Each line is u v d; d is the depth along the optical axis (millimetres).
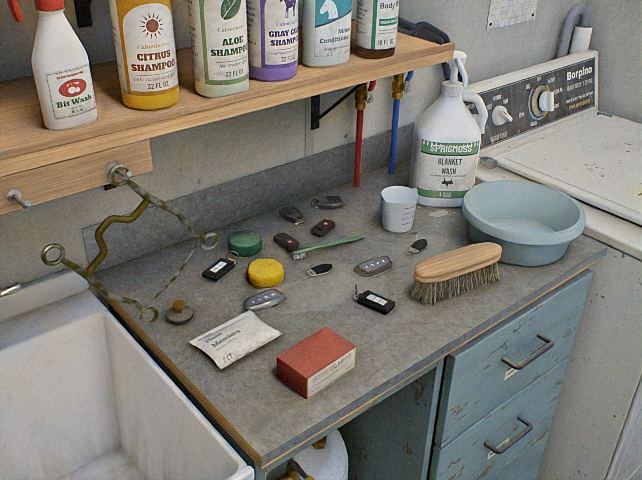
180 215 987
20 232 1193
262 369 1092
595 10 2036
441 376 1281
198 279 1306
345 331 1179
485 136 1793
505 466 1615
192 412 1038
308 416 1006
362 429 1505
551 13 1963
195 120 970
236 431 988
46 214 1211
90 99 907
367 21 1170
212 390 1049
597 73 2074
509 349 1350
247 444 971
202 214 1434
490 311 1236
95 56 1150
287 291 1277
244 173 1467
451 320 1211
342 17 1126
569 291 1425
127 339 1183
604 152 1772
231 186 1454
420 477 1386
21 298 1221
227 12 947
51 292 1255
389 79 1639
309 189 1612
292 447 980
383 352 1133
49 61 847
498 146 1838
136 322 1189
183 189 1381
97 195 1261
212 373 1081
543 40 1994
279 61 1068
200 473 1075
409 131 1763
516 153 1756
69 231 1254
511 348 1354
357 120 1569
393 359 1118
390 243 1434
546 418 1662
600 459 1676
